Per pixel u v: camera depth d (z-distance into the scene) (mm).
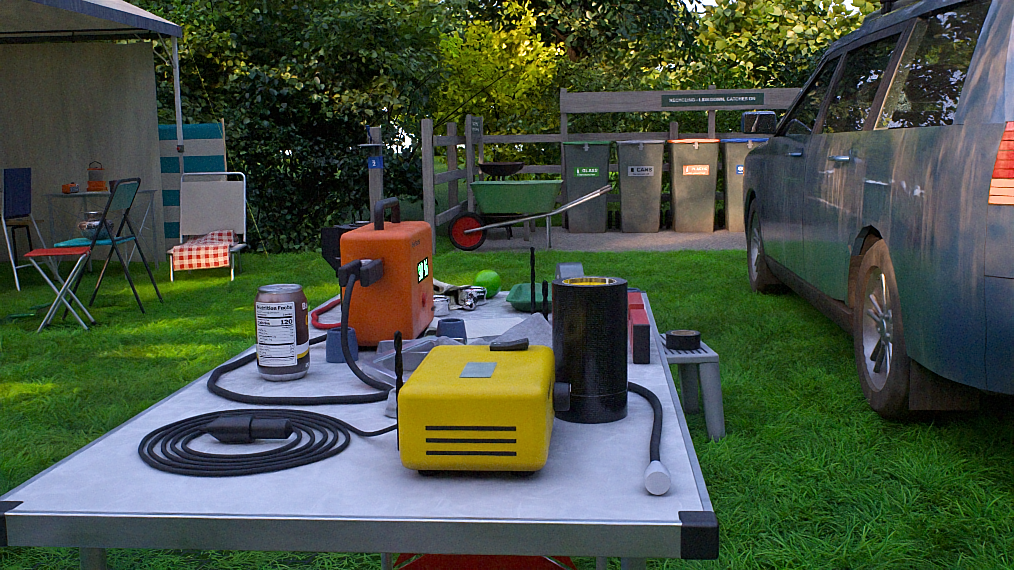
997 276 2661
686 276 6985
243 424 993
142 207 8129
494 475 894
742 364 4215
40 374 4357
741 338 4814
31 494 866
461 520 789
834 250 4068
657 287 6608
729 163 10465
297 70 8920
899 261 3179
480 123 10846
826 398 3787
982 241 2694
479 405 861
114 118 7997
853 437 3243
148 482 891
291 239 9900
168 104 9230
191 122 9224
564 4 14737
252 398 1150
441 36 12615
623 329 1054
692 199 10560
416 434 870
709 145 10446
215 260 7201
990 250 2675
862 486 2778
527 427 860
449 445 869
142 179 8093
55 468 935
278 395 1192
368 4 9322
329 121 9150
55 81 8013
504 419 861
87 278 7372
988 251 2679
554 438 1001
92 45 7930
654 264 7638
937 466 2971
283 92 9049
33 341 5018
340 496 847
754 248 6483
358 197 8887
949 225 2798
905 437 3249
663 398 1147
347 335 1240
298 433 1016
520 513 802
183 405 1154
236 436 993
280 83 9112
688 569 2271
